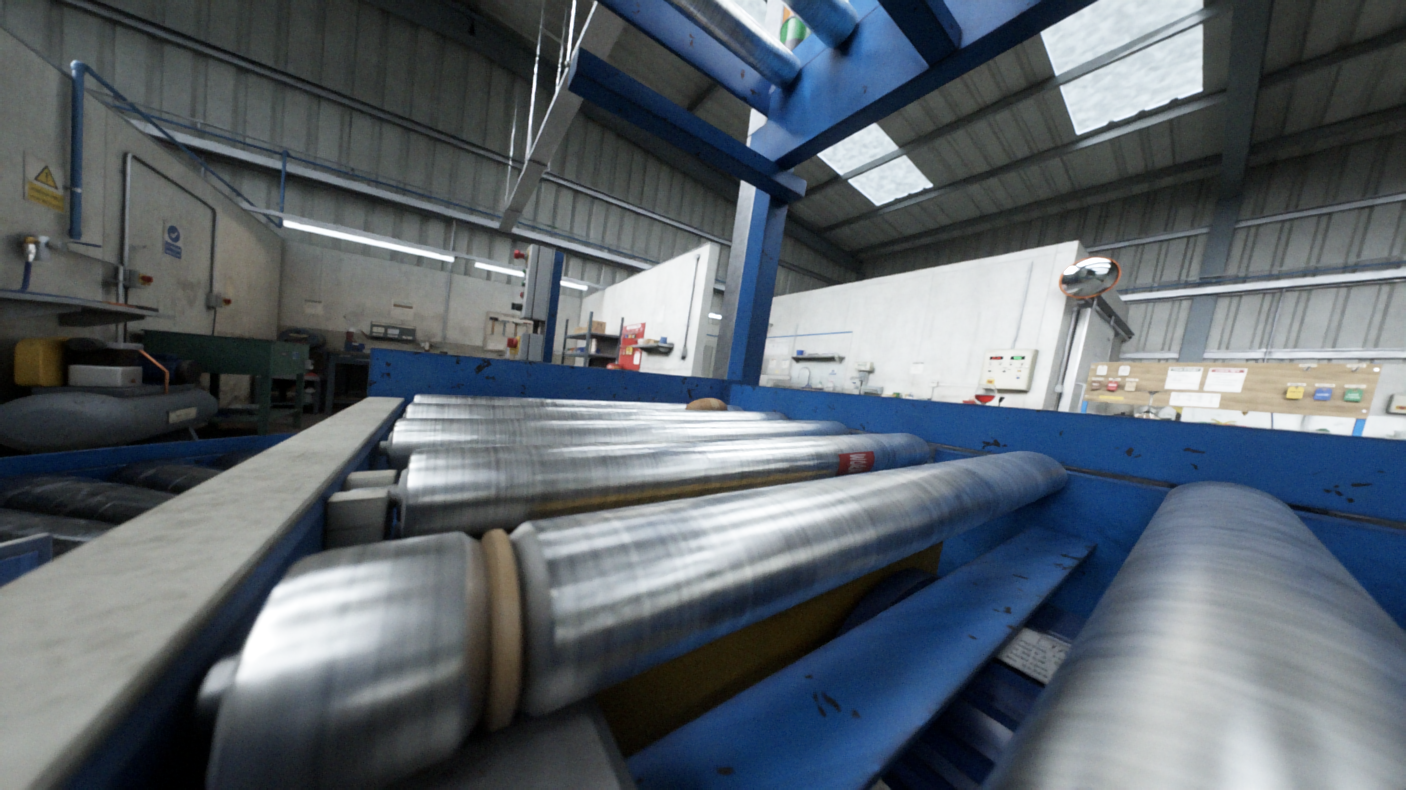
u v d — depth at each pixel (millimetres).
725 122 5692
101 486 483
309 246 4025
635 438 293
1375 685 57
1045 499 321
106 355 1647
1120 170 5443
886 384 5023
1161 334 5534
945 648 154
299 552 102
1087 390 3046
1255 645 64
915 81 447
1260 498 200
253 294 3425
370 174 4275
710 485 213
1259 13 3056
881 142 5613
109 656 53
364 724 52
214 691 56
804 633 177
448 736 58
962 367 4307
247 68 3630
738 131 5838
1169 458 272
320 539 121
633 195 6051
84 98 1742
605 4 480
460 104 4647
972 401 3743
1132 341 5761
